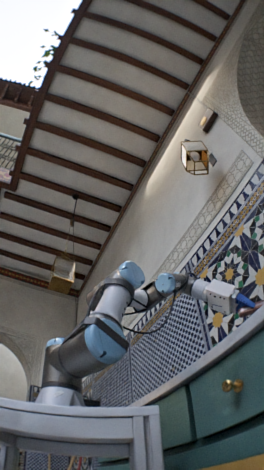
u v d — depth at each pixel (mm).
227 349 521
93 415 359
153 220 2314
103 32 2119
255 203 1200
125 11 1971
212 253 1413
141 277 735
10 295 3587
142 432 338
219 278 1295
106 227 3514
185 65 2359
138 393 1607
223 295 816
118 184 3144
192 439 506
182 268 1649
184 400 595
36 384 2843
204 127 1823
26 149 2813
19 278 3857
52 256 3855
